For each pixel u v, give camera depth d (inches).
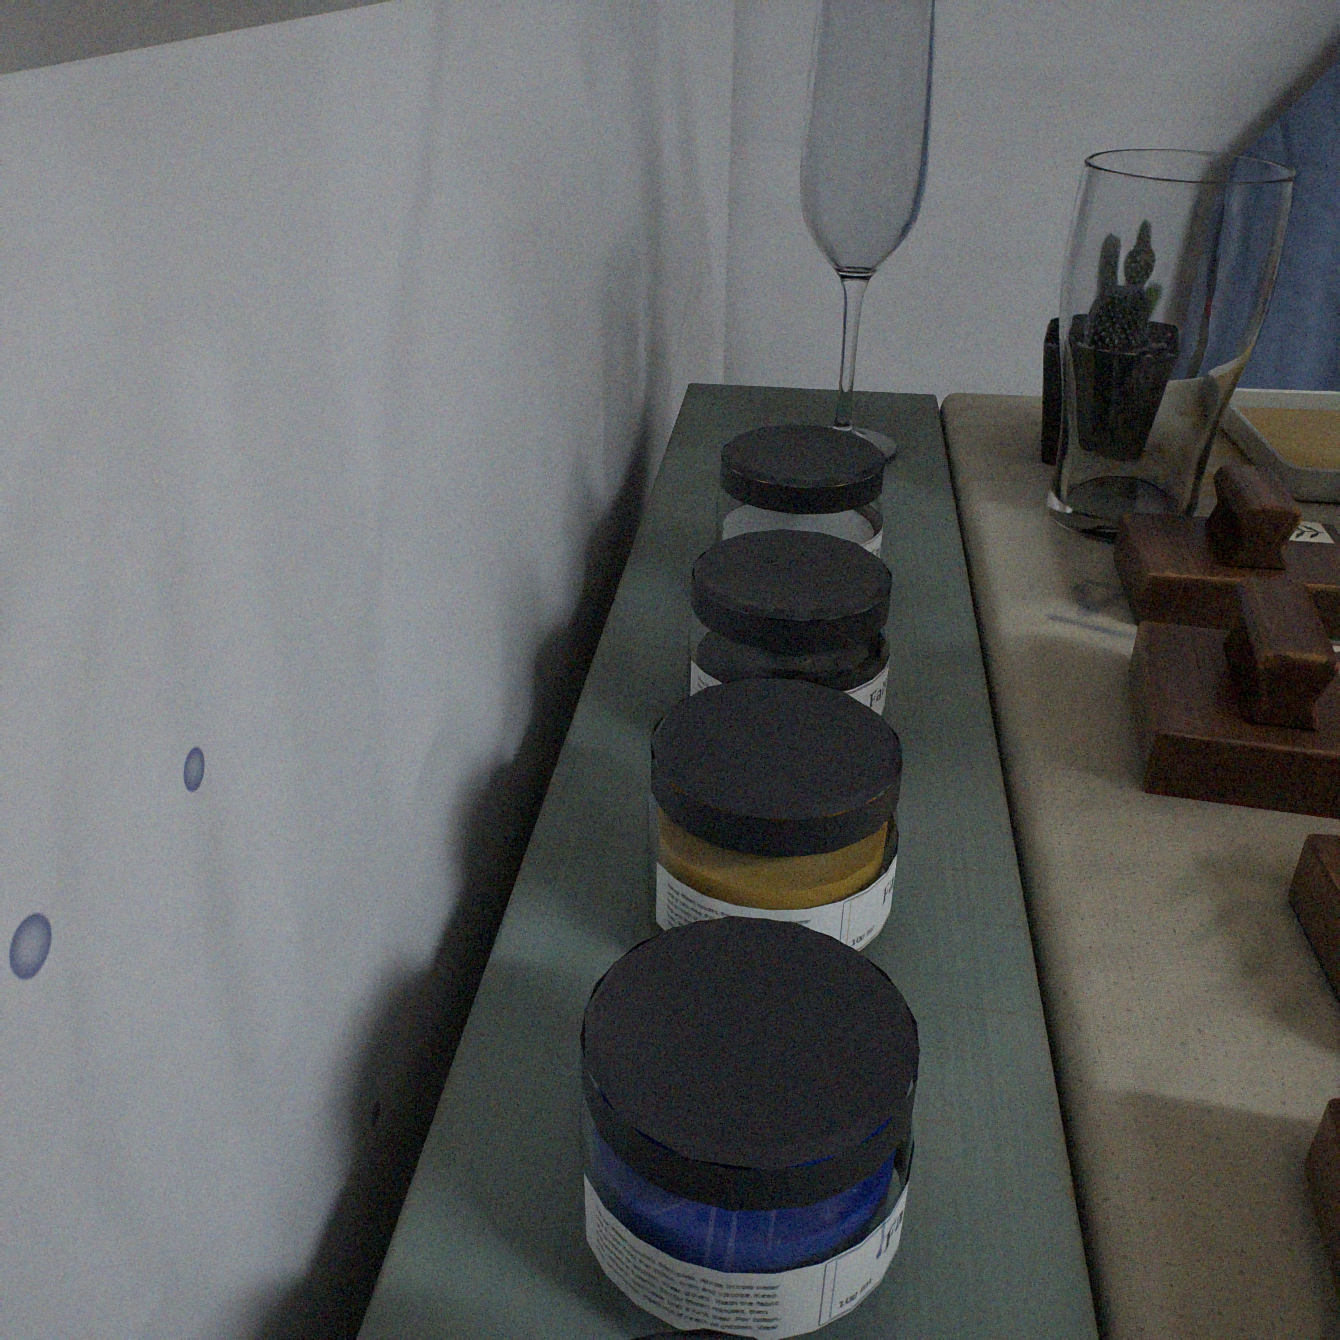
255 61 8.72
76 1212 7.46
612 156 22.96
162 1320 8.64
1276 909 14.15
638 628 19.92
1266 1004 12.91
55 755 6.93
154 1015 8.24
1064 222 48.59
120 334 7.28
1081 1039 12.56
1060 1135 11.71
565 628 21.63
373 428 11.57
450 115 13.20
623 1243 9.44
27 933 6.79
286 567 9.85
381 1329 10.04
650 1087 9.02
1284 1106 11.80
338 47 10.14
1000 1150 11.55
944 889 14.65
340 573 11.00
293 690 10.16
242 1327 10.00
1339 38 44.49
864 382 52.60
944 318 50.92
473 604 15.50
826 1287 9.27
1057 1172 11.35
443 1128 11.71
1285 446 25.35
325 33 9.86
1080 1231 10.90
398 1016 13.59
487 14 14.29
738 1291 9.11
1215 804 15.82
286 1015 10.47
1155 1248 10.53
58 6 6.09
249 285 8.87
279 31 9.05
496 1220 10.89
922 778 16.53
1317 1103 11.83
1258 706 15.50
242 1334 10.01
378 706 12.25
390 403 11.98
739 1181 8.61
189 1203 8.93
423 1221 10.88
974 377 51.94
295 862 10.44
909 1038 9.43
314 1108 11.27
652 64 27.03
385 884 12.84
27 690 6.64
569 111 19.02
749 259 50.71
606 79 21.84
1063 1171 11.36
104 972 7.59
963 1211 11.00
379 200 11.31
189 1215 8.94
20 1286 6.94
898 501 24.30
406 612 12.91
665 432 33.98
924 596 20.93
